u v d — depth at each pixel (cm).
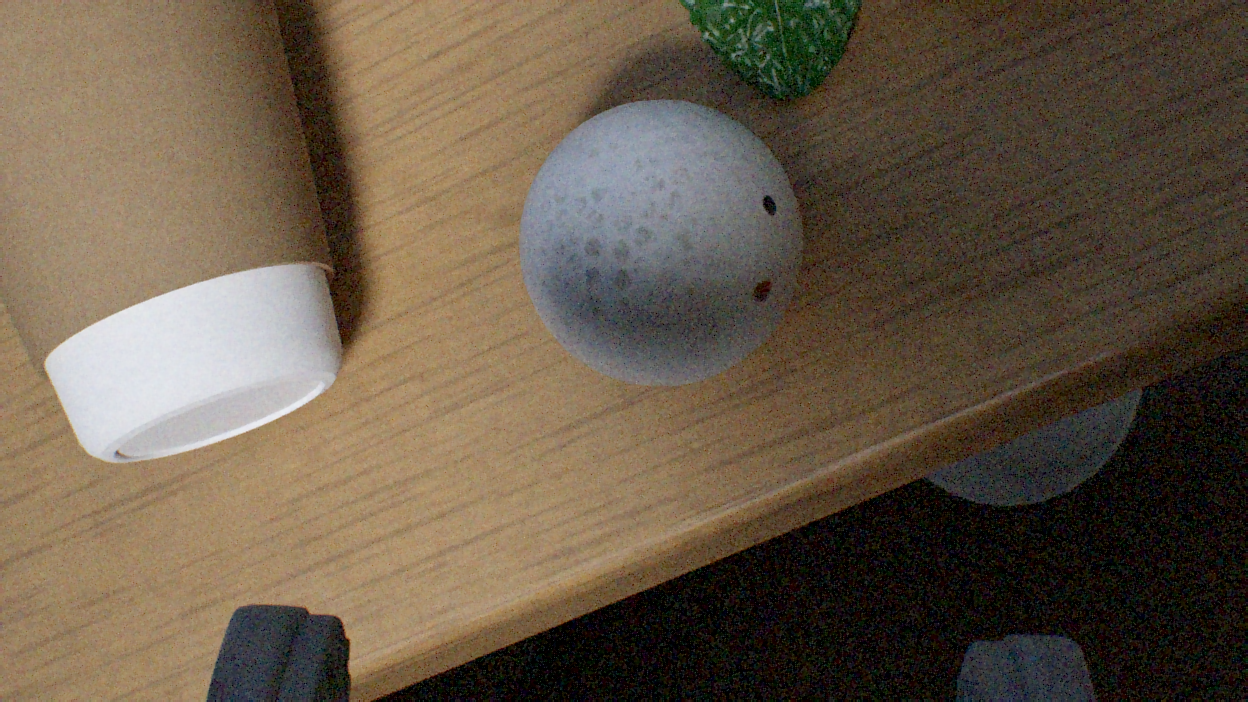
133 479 39.1
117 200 33.6
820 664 113.8
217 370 33.6
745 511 34.7
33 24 33.9
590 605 37.5
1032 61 33.6
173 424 34.9
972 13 34.1
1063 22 33.5
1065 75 33.4
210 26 34.8
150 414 33.7
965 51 34.1
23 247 34.1
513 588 35.8
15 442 40.2
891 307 34.0
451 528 36.4
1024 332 33.1
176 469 38.7
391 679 37.9
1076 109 33.2
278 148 35.2
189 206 33.8
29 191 33.9
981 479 109.3
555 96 36.8
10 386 40.4
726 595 116.3
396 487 36.9
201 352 33.5
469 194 37.2
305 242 35.0
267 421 37.2
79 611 39.1
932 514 112.6
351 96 38.4
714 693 115.8
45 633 39.3
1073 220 33.0
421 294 37.3
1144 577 107.9
